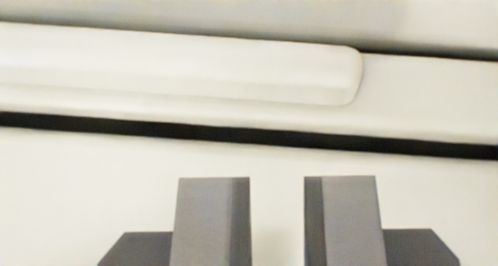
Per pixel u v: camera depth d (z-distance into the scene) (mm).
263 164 340
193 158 340
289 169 339
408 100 333
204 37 315
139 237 133
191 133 387
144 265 129
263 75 313
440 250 130
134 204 338
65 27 316
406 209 338
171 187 339
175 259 122
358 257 122
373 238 125
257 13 347
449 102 333
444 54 349
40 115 377
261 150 341
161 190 338
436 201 338
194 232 126
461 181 339
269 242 336
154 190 338
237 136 387
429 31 346
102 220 337
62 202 338
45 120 384
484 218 337
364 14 347
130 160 340
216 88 322
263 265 335
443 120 333
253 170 339
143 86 326
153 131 388
